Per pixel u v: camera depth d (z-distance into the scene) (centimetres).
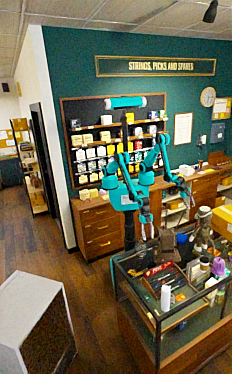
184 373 153.9
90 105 259.0
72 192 287.3
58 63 230.7
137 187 199.9
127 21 219.8
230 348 184.4
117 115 279.1
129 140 298.5
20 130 369.6
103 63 250.7
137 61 268.6
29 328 125.9
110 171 185.6
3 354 124.0
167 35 276.6
